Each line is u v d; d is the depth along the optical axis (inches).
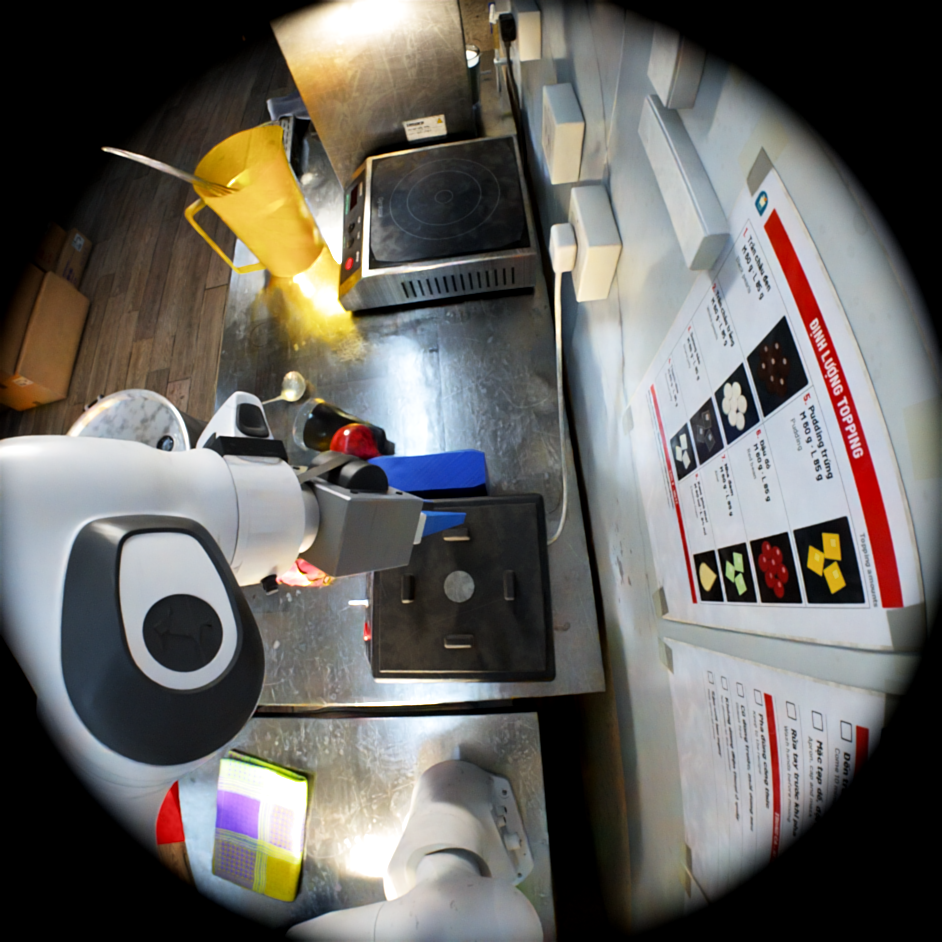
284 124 41.07
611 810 30.24
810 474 6.86
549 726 53.10
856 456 5.72
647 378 14.77
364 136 32.82
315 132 41.17
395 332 33.55
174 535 7.22
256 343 35.06
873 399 5.25
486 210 30.36
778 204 6.52
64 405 76.83
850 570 6.00
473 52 35.13
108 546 6.25
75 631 5.48
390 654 20.30
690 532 12.47
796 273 6.47
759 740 8.86
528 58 23.41
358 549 12.09
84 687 5.19
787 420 7.36
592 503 27.71
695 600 12.47
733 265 8.37
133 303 80.77
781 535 7.89
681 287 11.17
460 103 30.80
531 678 19.59
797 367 6.87
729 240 8.34
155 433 38.10
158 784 6.47
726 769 10.56
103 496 7.05
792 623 7.65
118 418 39.20
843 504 6.09
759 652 9.01
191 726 5.91
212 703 6.22
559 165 19.43
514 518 21.19
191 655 6.27
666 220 11.36
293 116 40.10
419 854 16.08
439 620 20.42
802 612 7.32
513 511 21.28
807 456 6.90
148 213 87.98
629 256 14.97
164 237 84.60
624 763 24.22
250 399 11.76
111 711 5.24
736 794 9.89
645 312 14.23
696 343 10.69
